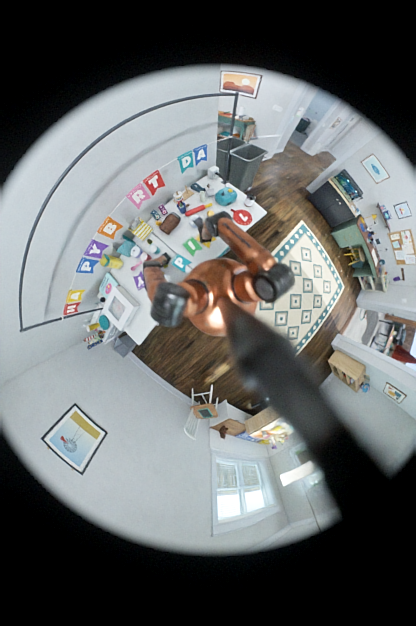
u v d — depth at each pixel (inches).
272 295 13.42
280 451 56.97
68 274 20.17
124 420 34.57
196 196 34.20
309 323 73.20
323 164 43.16
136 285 38.70
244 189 51.37
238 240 14.35
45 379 13.48
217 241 37.46
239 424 65.31
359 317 74.64
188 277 20.29
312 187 49.60
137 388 56.47
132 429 33.49
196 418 61.89
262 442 69.43
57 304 20.25
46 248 8.63
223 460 45.93
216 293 20.14
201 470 30.85
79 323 36.90
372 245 35.01
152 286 14.70
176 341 73.24
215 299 20.20
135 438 30.32
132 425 35.37
